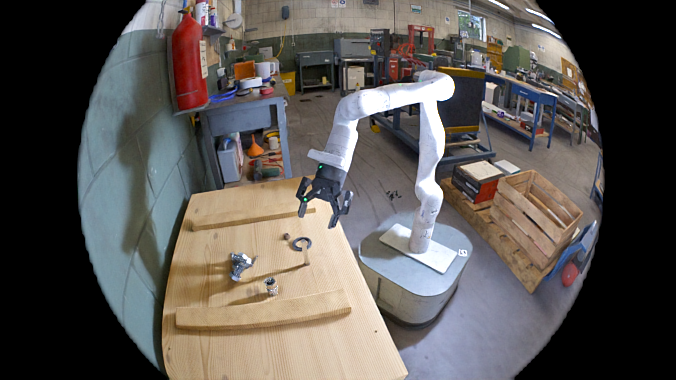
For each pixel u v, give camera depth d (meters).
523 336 0.848
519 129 2.965
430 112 0.845
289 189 1.021
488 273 1.302
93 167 0.342
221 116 1.303
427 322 1.039
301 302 0.556
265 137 2.282
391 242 1.178
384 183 2.223
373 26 5.499
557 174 2.270
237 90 1.588
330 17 5.165
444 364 0.862
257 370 0.407
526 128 2.957
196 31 0.808
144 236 0.590
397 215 1.365
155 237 0.665
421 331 1.048
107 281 0.305
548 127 3.902
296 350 0.463
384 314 1.134
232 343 0.460
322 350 0.465
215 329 0.482
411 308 0.987
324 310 0.537
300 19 5.024
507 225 1.377
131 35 0.433
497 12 5.824
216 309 0.517
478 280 1.271
